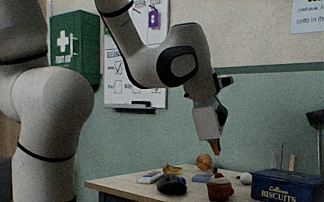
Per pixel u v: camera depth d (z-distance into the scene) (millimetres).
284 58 1273
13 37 547
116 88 1833
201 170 1425
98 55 1899
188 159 1594
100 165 1997
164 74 744
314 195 861
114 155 1913
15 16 534
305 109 1242
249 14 1342
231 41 1401
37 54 623
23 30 547
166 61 735
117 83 1824
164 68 738
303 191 866
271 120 1326
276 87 1301
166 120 1654
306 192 860
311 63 1213
